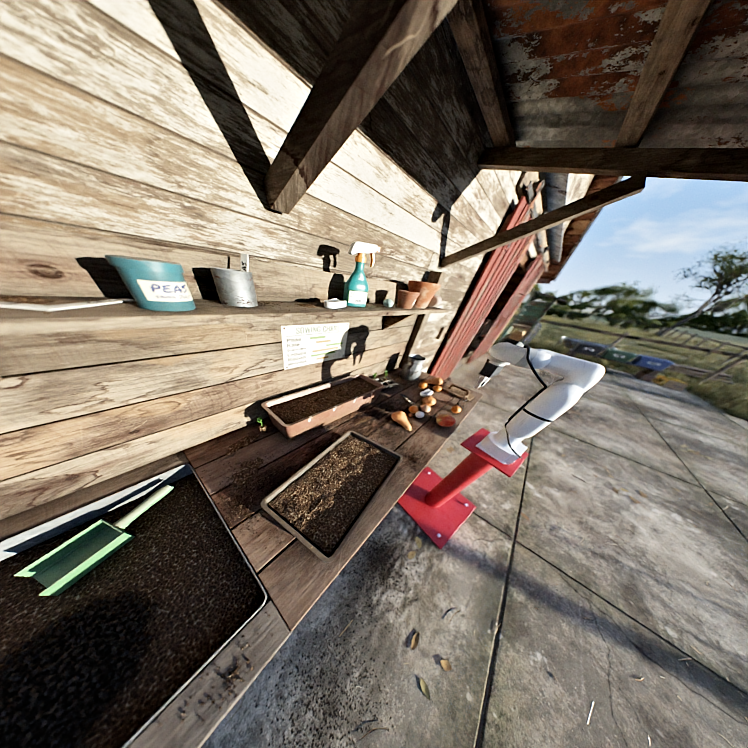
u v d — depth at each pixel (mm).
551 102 646
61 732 278
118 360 408
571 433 2284
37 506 455
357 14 235
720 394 4712
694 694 771
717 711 743
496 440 824
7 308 239
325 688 679
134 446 525
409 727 639
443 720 656
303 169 377
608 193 716
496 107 657
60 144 275
